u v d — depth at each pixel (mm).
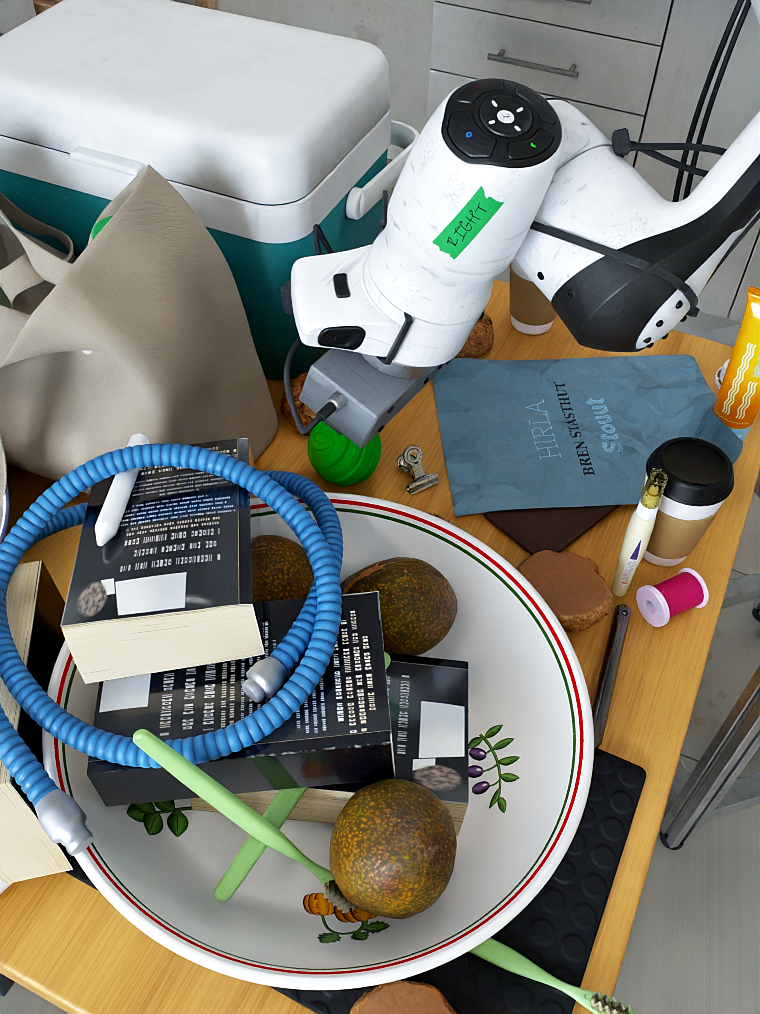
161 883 528
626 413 885
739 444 784
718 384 912
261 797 568
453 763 574
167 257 674
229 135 733
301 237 787
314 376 655
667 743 664
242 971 464
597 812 625
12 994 1364
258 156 728
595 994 542
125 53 824
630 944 1420
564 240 579
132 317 645
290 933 529
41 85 782
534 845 542
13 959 565
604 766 647
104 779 520
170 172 773
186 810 590
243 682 544
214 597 520
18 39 840
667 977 1390
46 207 870
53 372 748
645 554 765
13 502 805
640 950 1415
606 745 662
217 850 575
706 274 584
